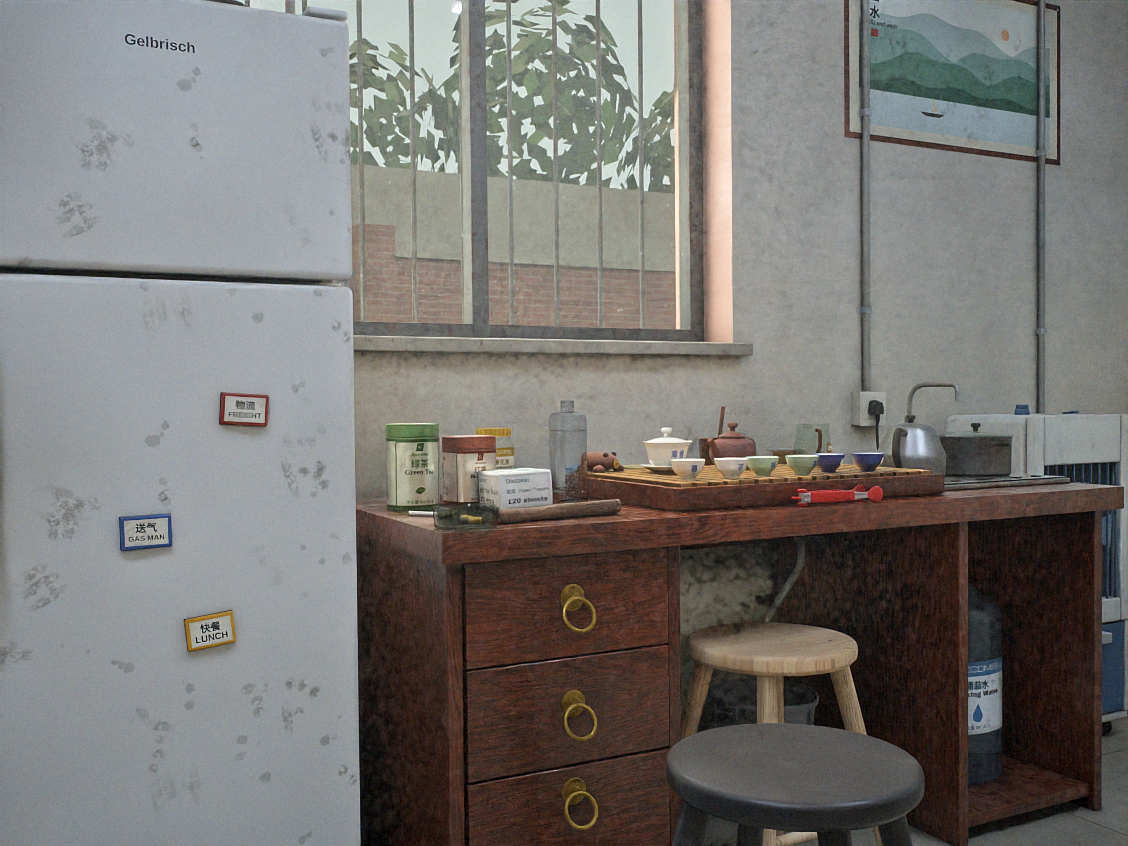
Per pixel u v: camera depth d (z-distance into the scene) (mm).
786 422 2680
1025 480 2286
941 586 2125
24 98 1374
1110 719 2734
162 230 1451
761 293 2639
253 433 1510
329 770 1567
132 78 1431
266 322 1516
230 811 1504
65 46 1394
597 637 1716
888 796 1148
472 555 1578
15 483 1376
